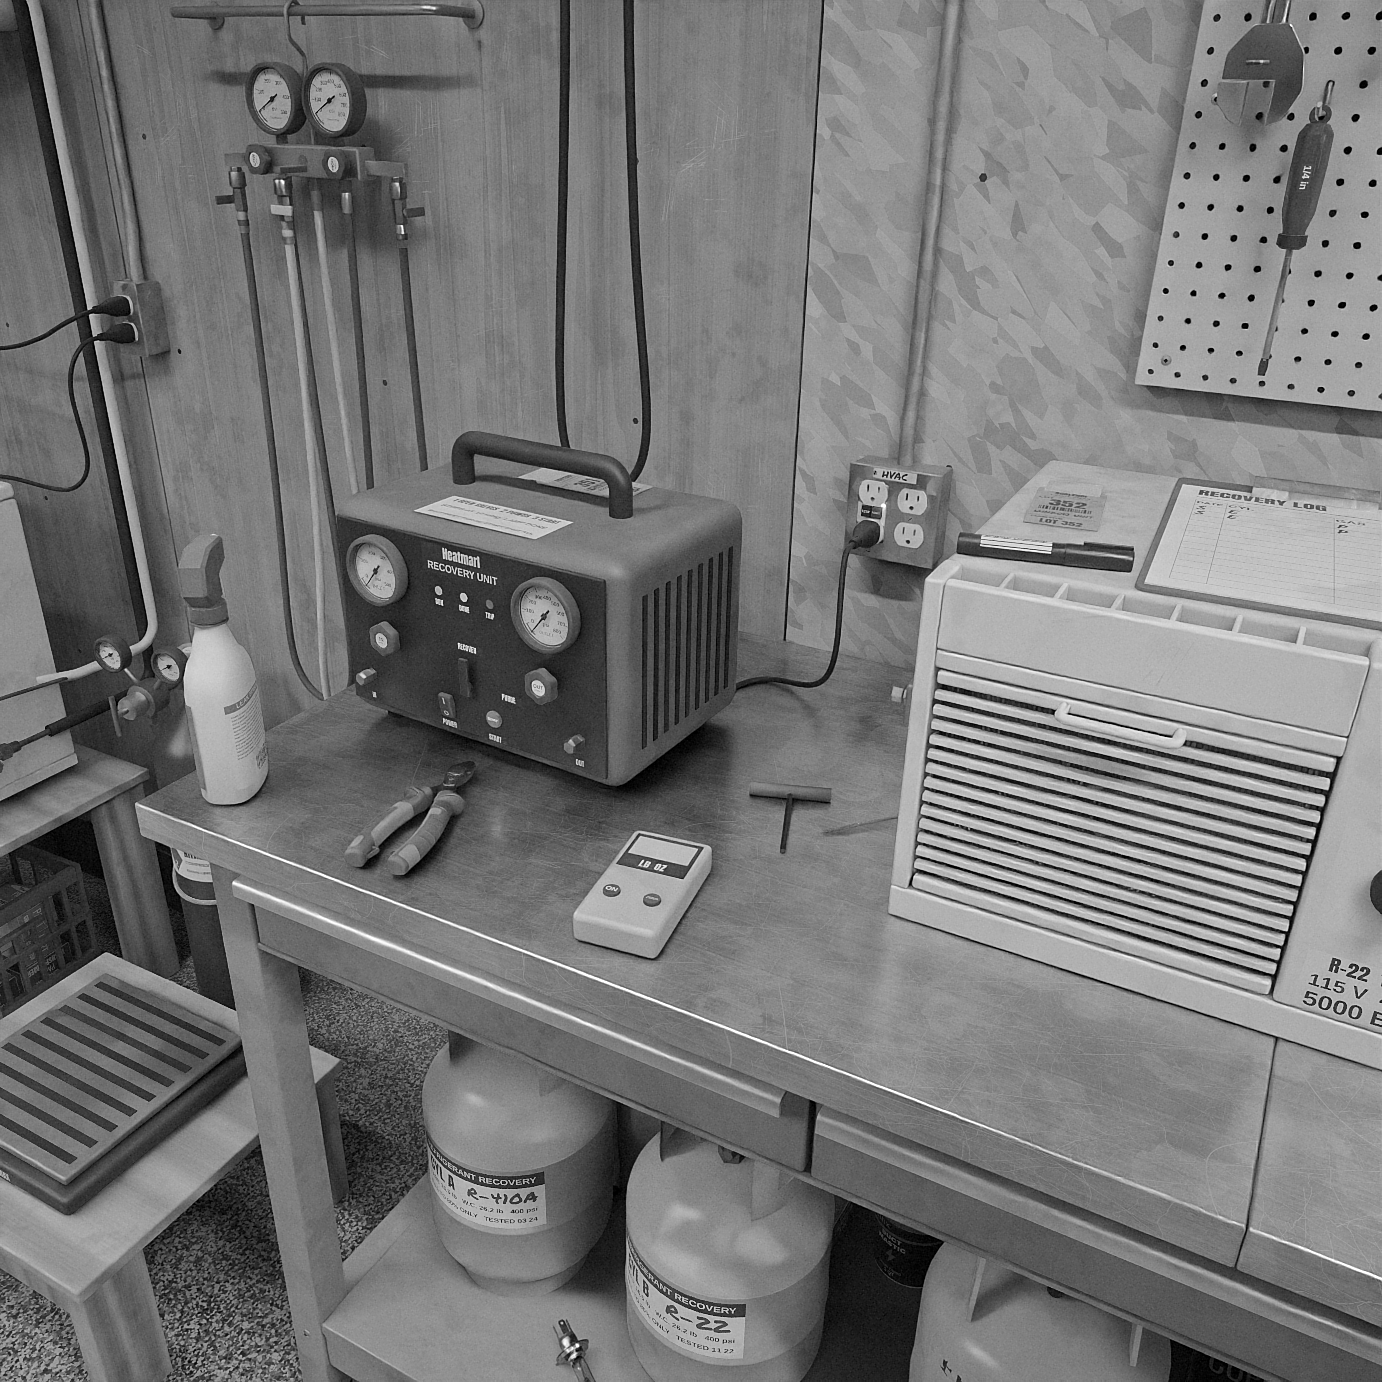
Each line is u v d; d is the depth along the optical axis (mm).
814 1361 1472
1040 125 1197
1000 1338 1159
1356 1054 888
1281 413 1192
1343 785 819
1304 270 1116
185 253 1805
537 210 1498
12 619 1937
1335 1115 845
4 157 1911
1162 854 908
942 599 909
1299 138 1043
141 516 2087
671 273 1444
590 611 1107
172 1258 1773
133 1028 1747
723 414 1482
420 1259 1591
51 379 2062
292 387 1805
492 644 1189
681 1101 1031
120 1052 1703
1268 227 1116
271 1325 1680
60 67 1783
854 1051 893
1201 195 1132
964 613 902
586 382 1558
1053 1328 1151
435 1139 1437
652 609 1142
